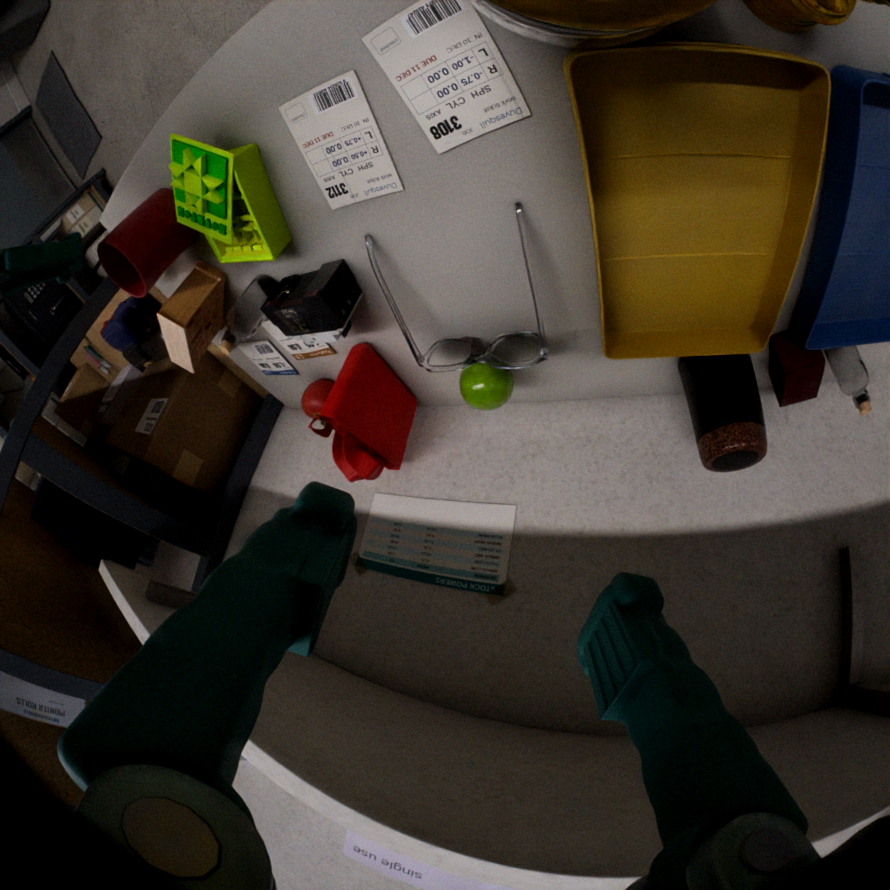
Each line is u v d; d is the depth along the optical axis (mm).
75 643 210
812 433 309
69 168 919
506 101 185
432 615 351
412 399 506
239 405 632
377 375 435
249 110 194
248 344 476
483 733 218
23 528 367
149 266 240
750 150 164
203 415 548
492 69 168
